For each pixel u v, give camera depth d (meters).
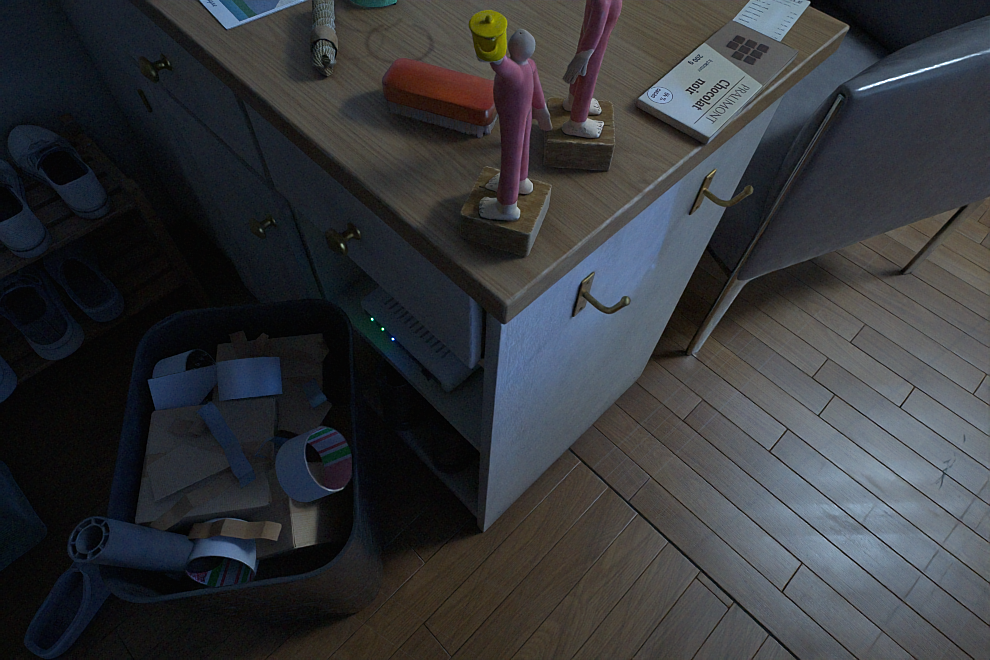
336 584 0.828
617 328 0.938
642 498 1.275
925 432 1.375
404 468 1.291
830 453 1.341
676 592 1.182
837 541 1.244
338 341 0.974
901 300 1.563
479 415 0.923
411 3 0.698
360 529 0.801
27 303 1.283
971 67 0.896
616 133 0.597
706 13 0.707
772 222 1.056
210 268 1.543
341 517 0.823
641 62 0.656
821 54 0.689
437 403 0.930
